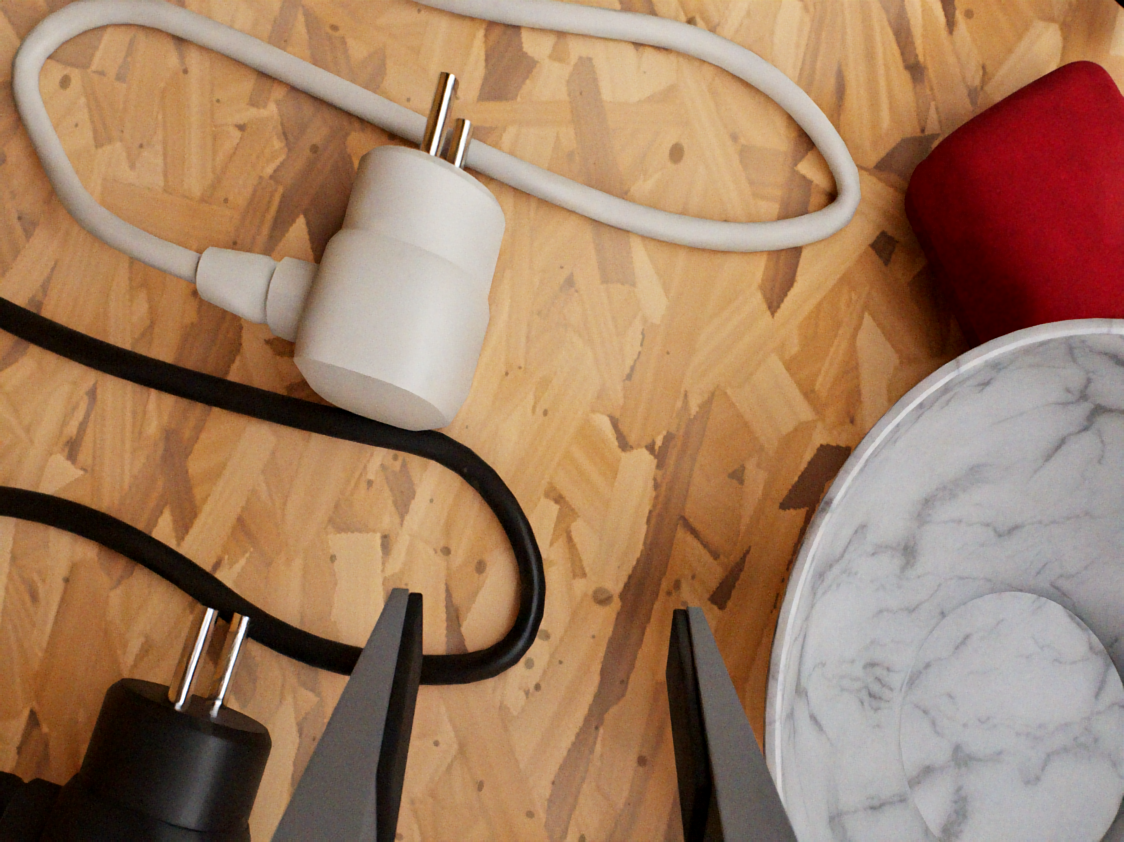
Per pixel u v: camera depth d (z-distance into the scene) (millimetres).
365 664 137
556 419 263
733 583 260
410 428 251
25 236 264
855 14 278
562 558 259
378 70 272
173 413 260
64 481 257
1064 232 237
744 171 272
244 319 263
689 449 263
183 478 258
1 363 260
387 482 260
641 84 274
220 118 269
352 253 229
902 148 274
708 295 268
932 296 270
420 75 272
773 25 277
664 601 258
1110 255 238
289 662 254
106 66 270
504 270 267
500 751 253
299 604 255
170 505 257
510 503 254
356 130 270
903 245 271
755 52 276
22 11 271
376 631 142
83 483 257
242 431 260
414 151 234
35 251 263
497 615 257
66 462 258
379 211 231
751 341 267
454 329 234
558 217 269
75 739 250
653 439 263
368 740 126
